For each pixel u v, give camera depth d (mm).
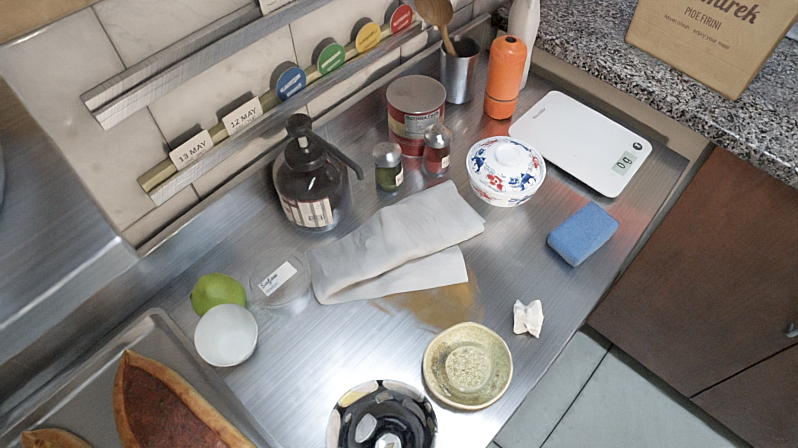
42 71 381
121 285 565
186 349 562
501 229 688
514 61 708
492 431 525
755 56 691
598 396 1391
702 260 940
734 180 775
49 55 378
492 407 541
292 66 619
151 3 421
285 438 520
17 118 266
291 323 604
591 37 865
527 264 654
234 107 584
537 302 585
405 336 594
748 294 901
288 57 604
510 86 749
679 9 741
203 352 530
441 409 541
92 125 446
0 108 272
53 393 521
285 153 604
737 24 684
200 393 545
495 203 667
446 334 570
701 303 1017
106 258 212
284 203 642
